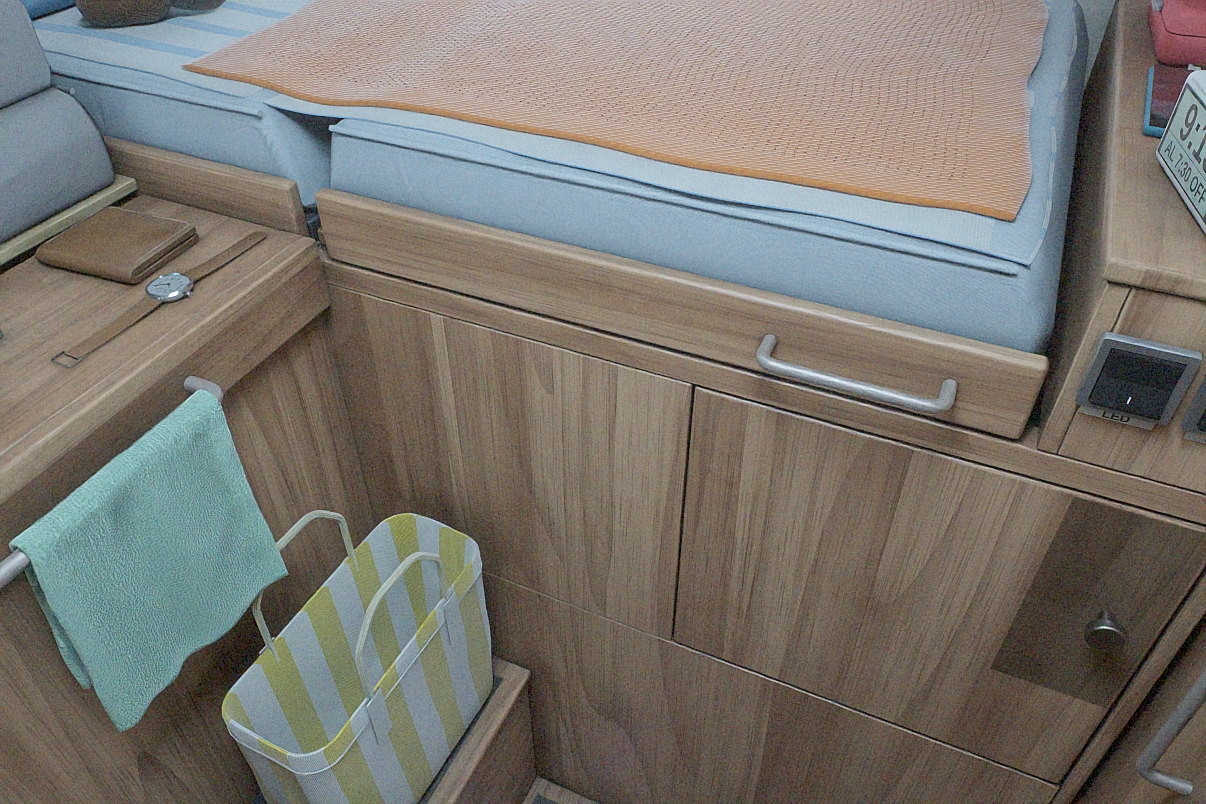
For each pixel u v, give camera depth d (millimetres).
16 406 685
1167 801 702
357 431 1050
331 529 1068
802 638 935
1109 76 930
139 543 714
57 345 744
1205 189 587
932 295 668
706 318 740
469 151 781
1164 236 593
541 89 862
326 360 971
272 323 849
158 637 758
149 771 887
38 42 856
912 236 662
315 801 870
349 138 820
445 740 1068
